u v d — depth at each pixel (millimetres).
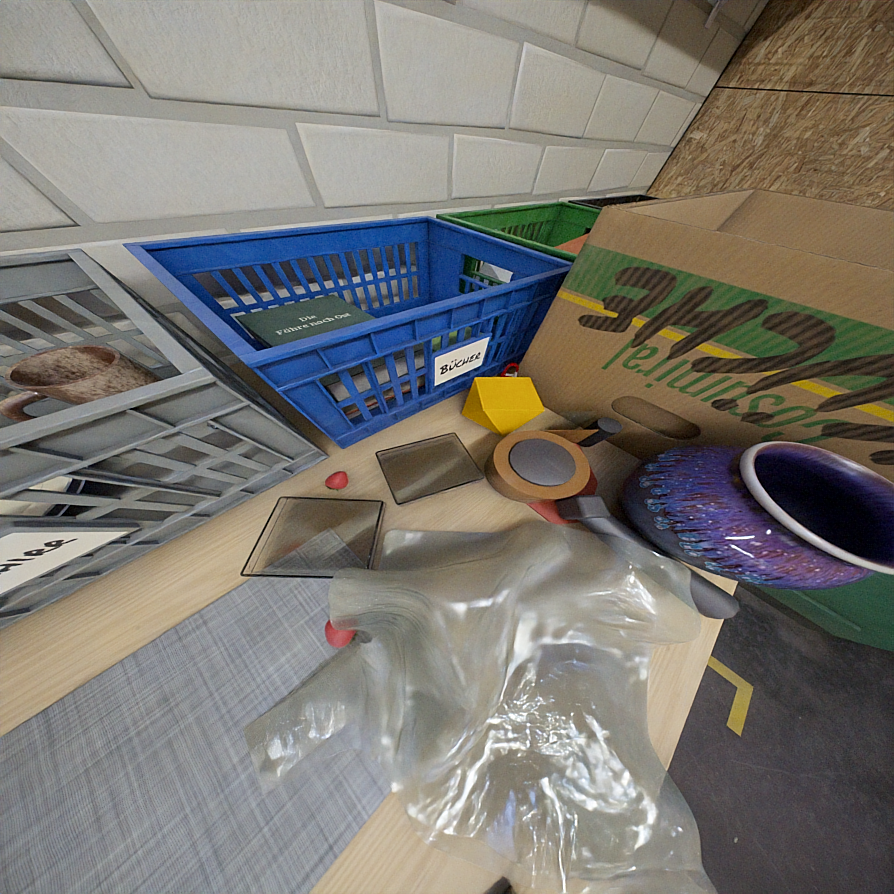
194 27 177
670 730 170
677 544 177
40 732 149
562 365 282
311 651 179
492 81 304
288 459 224
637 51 384
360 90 247
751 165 588
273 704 162
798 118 517
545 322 256
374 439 299
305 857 131
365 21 218
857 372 147
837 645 887
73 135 181
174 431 136
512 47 291
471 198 408
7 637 173
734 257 145
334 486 240
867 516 158
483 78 297
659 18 366
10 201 185
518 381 300
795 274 136
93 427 115
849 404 159
